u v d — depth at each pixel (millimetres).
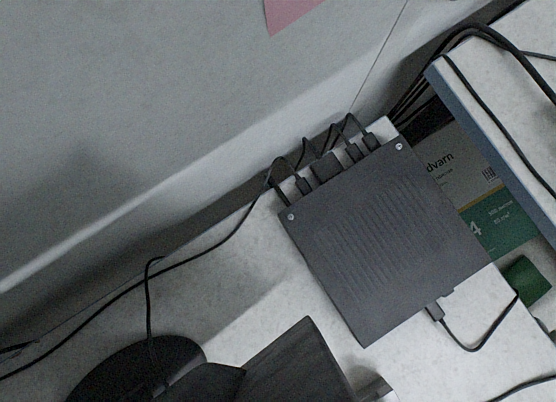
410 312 441
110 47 170
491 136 403
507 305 477
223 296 477
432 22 417
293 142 526
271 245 486
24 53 148
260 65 266
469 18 497
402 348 470
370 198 458
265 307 476
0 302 404
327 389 139
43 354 465
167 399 217
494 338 472
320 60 323
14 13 133
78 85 180
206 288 478
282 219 454
